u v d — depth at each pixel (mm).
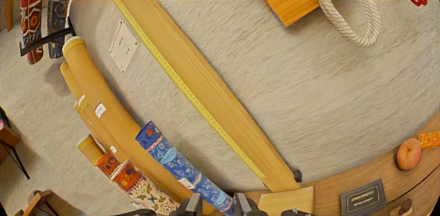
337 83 223
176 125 463
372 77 181
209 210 487
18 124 251
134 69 415
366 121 221
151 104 463
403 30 96
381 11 114
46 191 244
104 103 395
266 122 329
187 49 266
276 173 344
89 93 376
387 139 202
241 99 324
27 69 364
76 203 394
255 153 334
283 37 229
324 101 250
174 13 279
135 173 277
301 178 349
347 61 196
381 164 195
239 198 91
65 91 606
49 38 363
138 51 372
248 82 298
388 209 89
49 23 322
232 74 303
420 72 93
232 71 300
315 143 303
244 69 288
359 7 138
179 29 269
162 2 274
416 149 85
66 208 324
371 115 209
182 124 448
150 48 298
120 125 411
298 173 348
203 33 281
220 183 562
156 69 378
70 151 517
